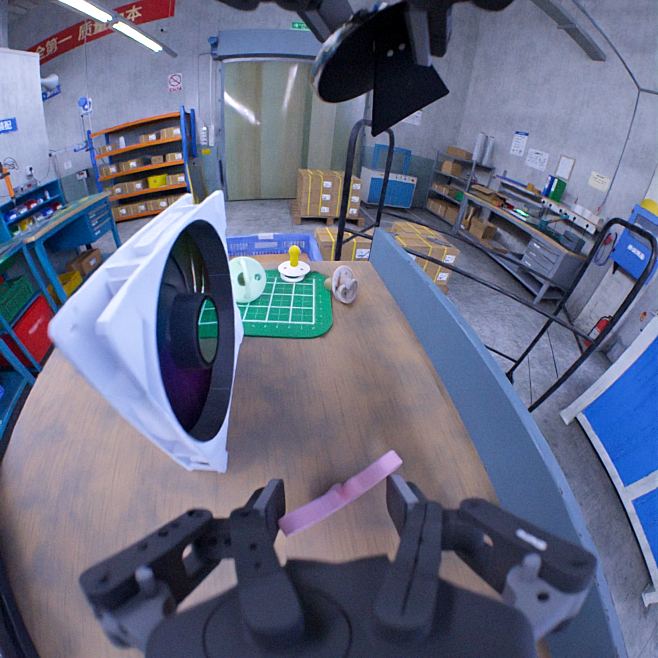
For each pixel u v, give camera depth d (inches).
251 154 141.61
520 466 4.89
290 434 6.91
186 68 88.50
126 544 3.69
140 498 4.71
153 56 74.25
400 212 170.54
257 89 110.93
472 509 2.73
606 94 36.28
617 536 22.00
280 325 10.12
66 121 77.79
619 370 33.74
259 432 6.83
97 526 3.72
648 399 25.40
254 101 116.28
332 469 6.24
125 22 26.99
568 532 2.94
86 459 4.95
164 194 146.13
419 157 161.87
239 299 10.68
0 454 23.34
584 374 62.64
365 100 124.86
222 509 5.05
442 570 4.15
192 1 53.45
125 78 77.56
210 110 113.78
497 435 5.88
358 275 13.90
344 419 7.44
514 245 126.16
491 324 77.47
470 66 105.12
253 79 105.56
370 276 13.96
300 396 7.91
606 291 67.63
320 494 5.69
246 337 9.59
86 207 55.89
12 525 2.34
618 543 20.61
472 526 2.61
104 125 94.38
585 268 32.41
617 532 22.73
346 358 9.29
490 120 114.03
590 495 32.07
